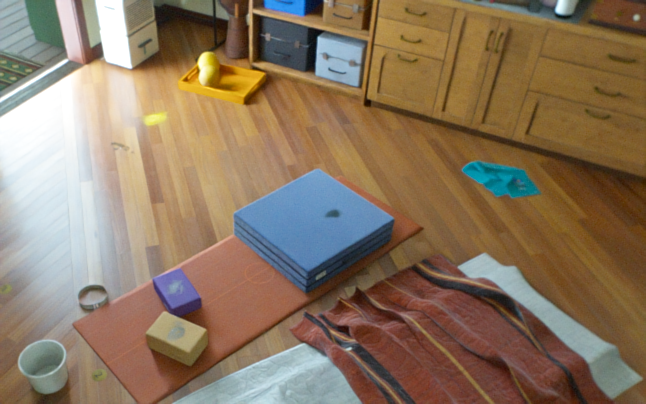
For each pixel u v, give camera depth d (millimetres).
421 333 2805
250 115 4210
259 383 2717
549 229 3364
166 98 4382
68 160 3896
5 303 3078
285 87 4451
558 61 3410
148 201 3601
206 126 4126
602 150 3577
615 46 3222
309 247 3081
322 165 3803
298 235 3143
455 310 2905
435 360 2711
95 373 2776
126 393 2702
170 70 4656
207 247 3324
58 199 3631
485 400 2561
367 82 4176
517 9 3381
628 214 3434
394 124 4095
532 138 3743
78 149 3975
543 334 2793
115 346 2874
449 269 3163
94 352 2858
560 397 2553
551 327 2826
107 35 4544
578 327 2825
